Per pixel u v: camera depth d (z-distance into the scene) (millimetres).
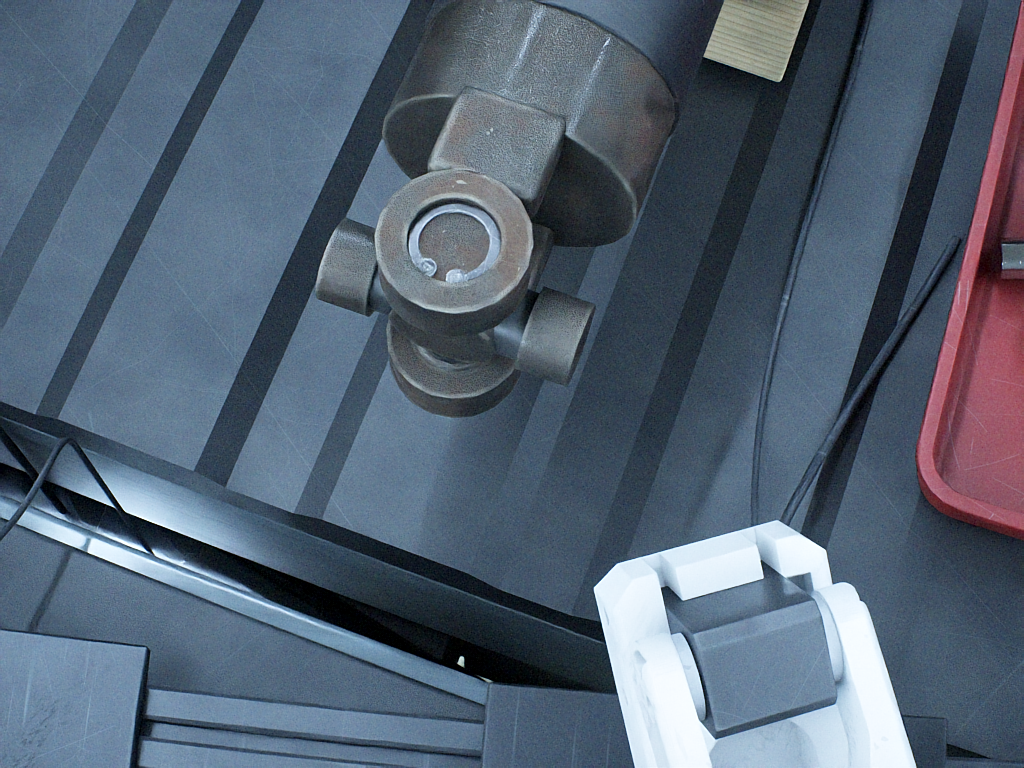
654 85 525
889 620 627
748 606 372
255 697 577
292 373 656
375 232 483
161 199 673
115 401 643
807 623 362
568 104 504
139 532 795
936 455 640
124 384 645
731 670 361
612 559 630
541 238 563
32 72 691
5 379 652
